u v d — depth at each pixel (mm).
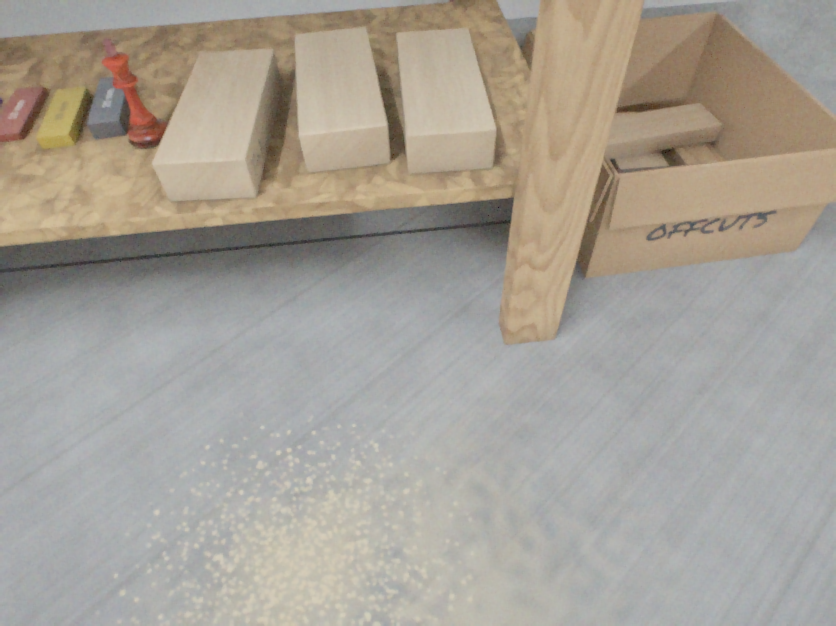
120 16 838
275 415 641
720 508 559
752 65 809
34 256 818
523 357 680
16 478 602
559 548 540
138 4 828
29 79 707
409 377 667
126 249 821
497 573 527
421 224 836
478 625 501
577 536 546
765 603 505
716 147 914
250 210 539
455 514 563
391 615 507
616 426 619
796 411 624
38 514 576
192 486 590
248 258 802
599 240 704
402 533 553
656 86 955
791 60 1010
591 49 410
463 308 731
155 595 524
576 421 624
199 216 538
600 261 735
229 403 652
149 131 598
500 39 736
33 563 546
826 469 581
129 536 560
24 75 714
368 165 570
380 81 678
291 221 849
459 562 534
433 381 663
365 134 543
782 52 996
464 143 537
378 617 507
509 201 863
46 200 554
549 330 677
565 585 519
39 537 562
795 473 579
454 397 648
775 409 626
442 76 591
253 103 569
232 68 616
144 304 753
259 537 555
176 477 597
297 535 555
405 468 596
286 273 781
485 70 687
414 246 807
